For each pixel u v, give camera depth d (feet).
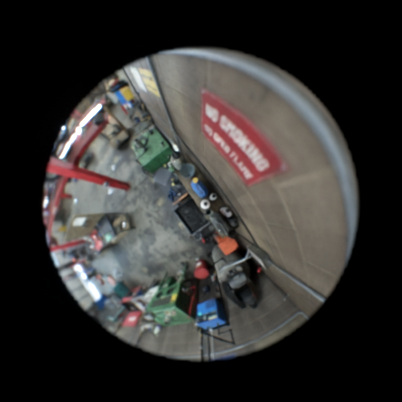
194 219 5.152
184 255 8.196
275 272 2.284
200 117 1.110
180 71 0.512
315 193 0.432
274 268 2.205
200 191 2.842
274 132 0.484
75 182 8.509
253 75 0.238
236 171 1.385
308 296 0.771
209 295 4.958
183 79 0.621
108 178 5.625
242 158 1.052
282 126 0.396
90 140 2.897
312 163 0.357
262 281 3.748
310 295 0.705
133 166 8.509
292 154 0.469
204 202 2.657
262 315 2.019
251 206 1.662
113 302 6.547
